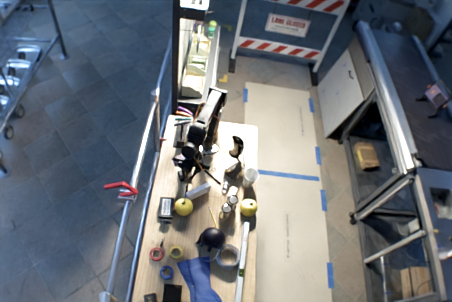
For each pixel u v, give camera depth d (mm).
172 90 1903
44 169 2365
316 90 3291
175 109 2053
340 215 2486
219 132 1845
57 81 2901
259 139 2811
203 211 1555
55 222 2144
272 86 3224
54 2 3663
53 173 2358
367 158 2597
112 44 3297
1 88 2675
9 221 2086
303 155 2776
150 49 3317
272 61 3463
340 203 2550
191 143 1262
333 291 2127
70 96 2815
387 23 3253
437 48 3342
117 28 3467
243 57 3433
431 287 1748
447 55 4262
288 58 3536
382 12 3311
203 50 2266
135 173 1417
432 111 2096
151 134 2695
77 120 2673
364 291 2148
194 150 1243
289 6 4236
